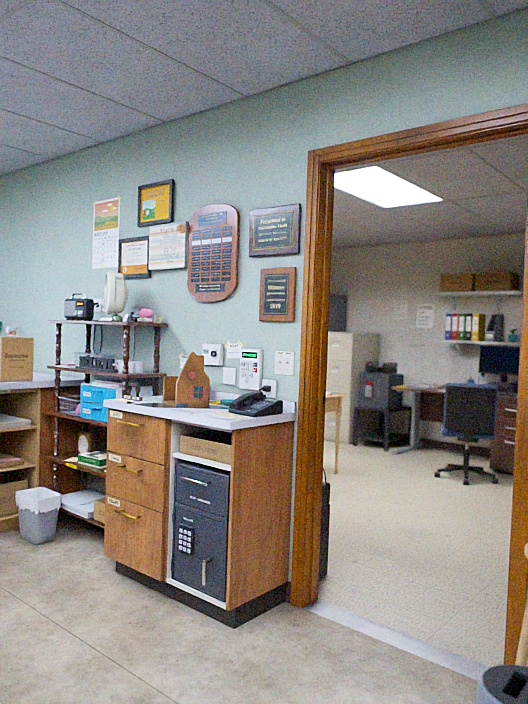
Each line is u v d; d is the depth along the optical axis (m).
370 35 2.248
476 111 2.139
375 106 2.410
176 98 2.924
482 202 4.857
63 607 2.581
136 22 2.214
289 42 2.323
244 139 2.884
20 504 3.359
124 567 2.936
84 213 3.797
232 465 2.381
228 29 2.240
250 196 2.859
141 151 3.412
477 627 2.537
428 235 6.477
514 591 2.045
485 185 4.329
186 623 2.479
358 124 2.463
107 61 2.546
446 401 5.070
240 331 2.904
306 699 1.991
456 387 5.028
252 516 2.484
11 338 3.419
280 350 2.739
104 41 2.370
